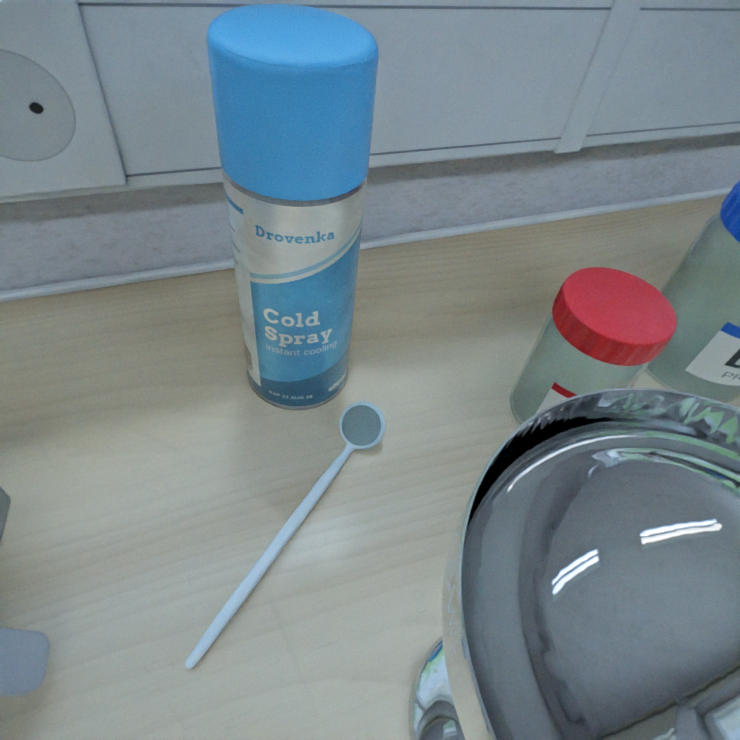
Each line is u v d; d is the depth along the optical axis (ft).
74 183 0.894
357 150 0.682
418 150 1.114
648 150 1.571
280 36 0.607
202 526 0.881
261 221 0.721
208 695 0.730
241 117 0.620
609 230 1.616
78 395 1.017
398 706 0.748
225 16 0.627
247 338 0.954
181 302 1.209
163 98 0.861
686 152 1.641
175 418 1.009
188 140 0.925
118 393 1.030
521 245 1.511
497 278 1.401
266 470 0.961
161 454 0.957
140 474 0.927
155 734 0.695
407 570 0.874
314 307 0.845
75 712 0.700
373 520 0.923
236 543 0.869
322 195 0.692
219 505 0.908
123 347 1.105
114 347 1.102
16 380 1.022
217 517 0.894
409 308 1.285
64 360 1.066
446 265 1.411
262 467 0.964
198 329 1.162
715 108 1.349
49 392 1.013
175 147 0.926
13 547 0.824
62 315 1.142
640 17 1.072
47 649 0.699
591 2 1.009
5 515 0.846
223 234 1.251
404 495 0.961
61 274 1.175
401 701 0.752
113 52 0.789
